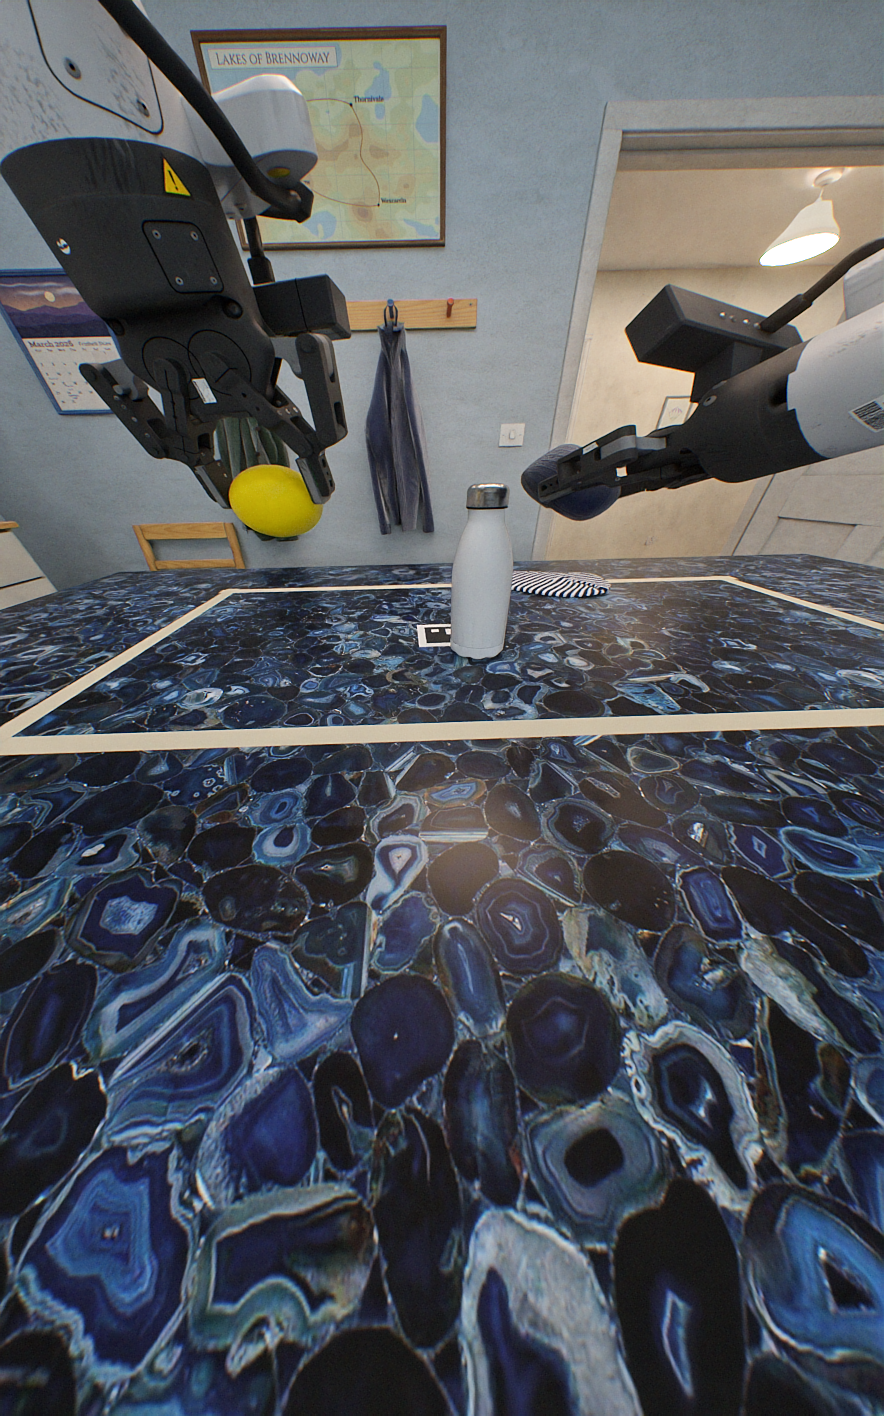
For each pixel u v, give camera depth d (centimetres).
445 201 94.5
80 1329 10.0
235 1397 9.2
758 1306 10.1
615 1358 9.5
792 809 24.9
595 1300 10.2
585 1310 10.1
